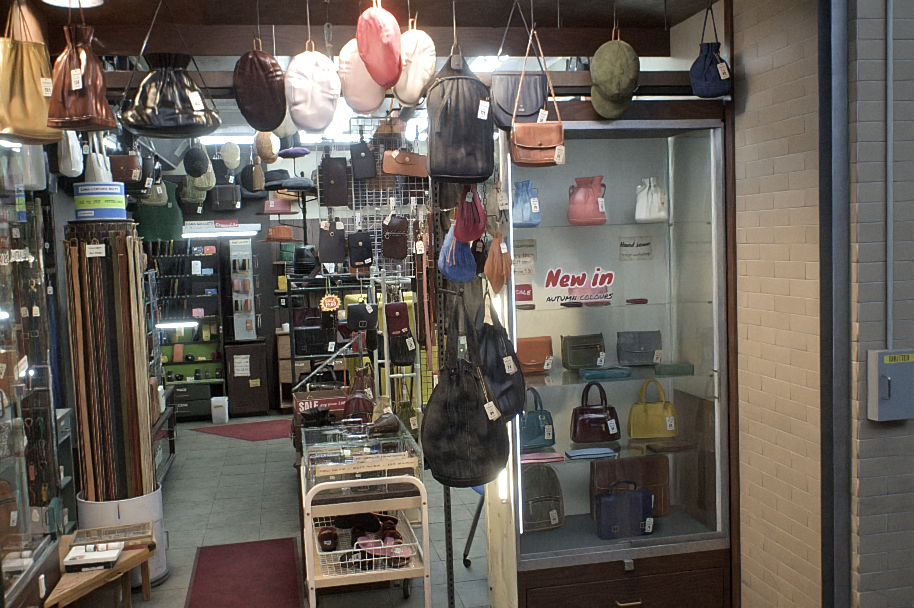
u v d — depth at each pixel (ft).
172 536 18.192
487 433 10.481
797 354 10.493
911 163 9.340
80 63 8.903
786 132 10.479
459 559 16.273
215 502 20.521
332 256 11.404
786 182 10.536
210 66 17.924
